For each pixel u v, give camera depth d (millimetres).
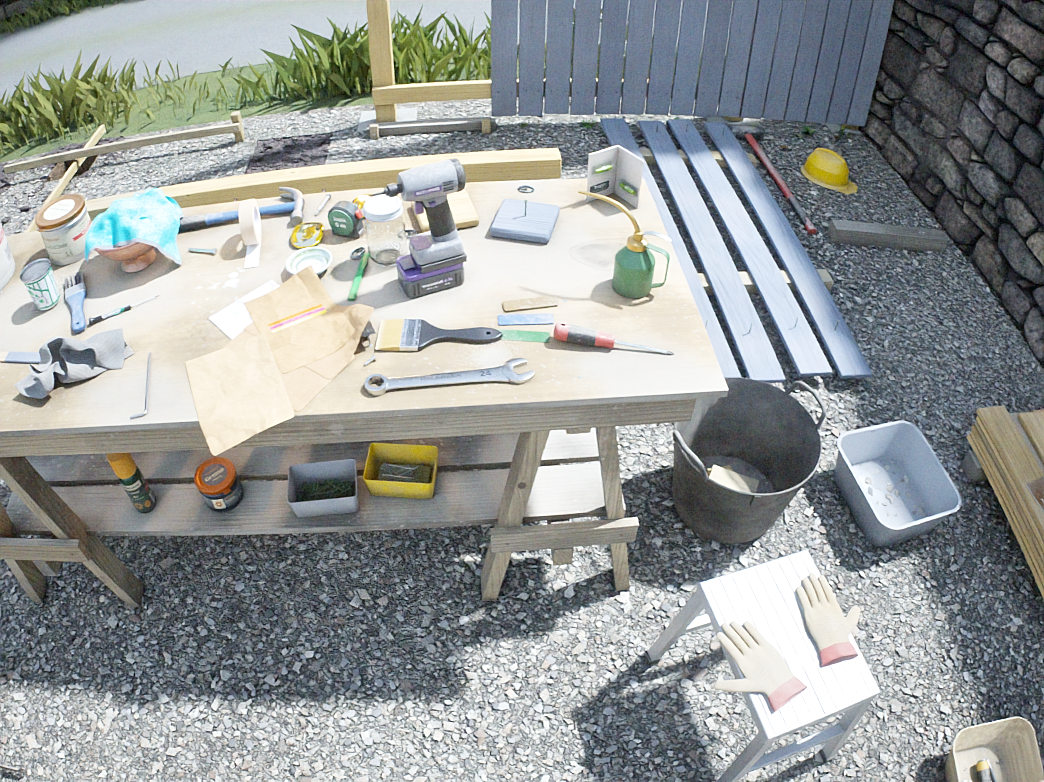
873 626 1802
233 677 1684
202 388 1254
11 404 1218
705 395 1280
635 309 1415
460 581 1907
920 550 1956
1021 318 2662
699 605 1487
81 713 1561
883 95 3520
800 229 3048
